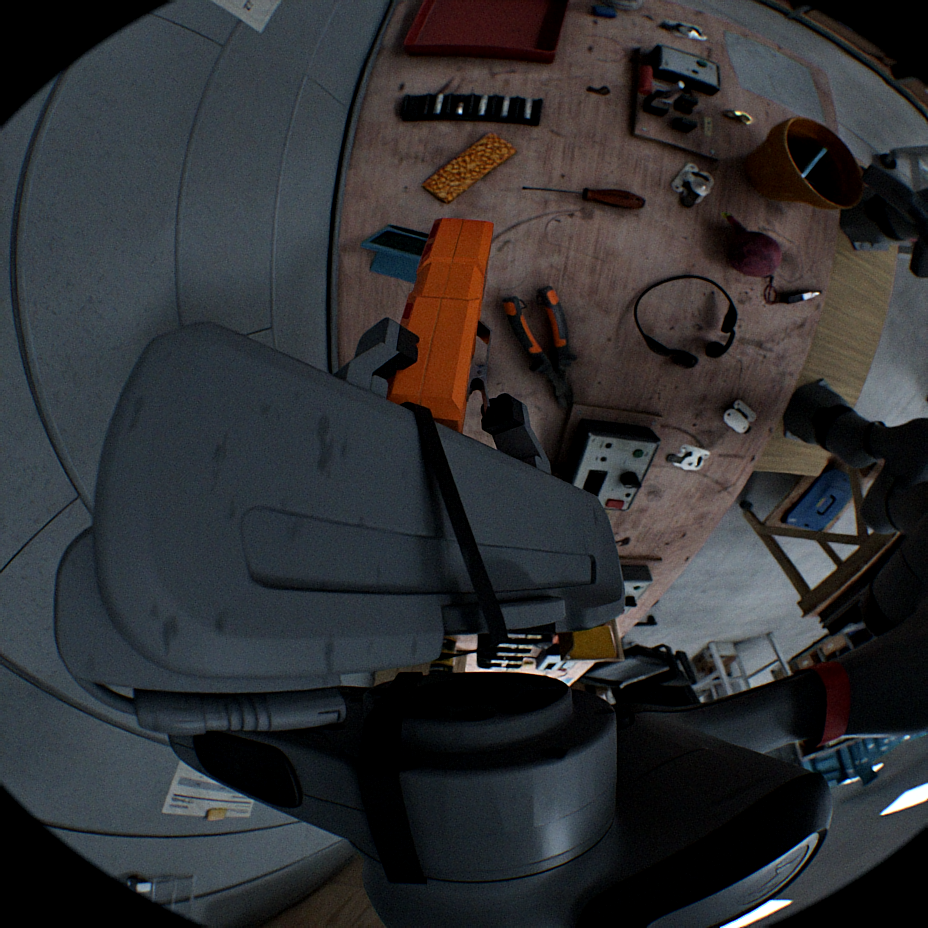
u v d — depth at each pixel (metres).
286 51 0.091
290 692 0.052
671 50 0.130
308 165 0.250
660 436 0.519
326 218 0.339
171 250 0.151
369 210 0.346
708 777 0.064
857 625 0.757
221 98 0.091
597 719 0.072
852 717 0.093
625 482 0.474
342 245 0.374
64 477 0.111
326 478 0.065
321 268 0.376
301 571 0.056
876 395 1.132
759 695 0.146
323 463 0.066
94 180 0.059
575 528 0.147
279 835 0.200
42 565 0.088
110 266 0.108
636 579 0.645
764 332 0.404
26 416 0.080
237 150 0.150
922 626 0.092
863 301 0.448
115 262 0.110
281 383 0.063
